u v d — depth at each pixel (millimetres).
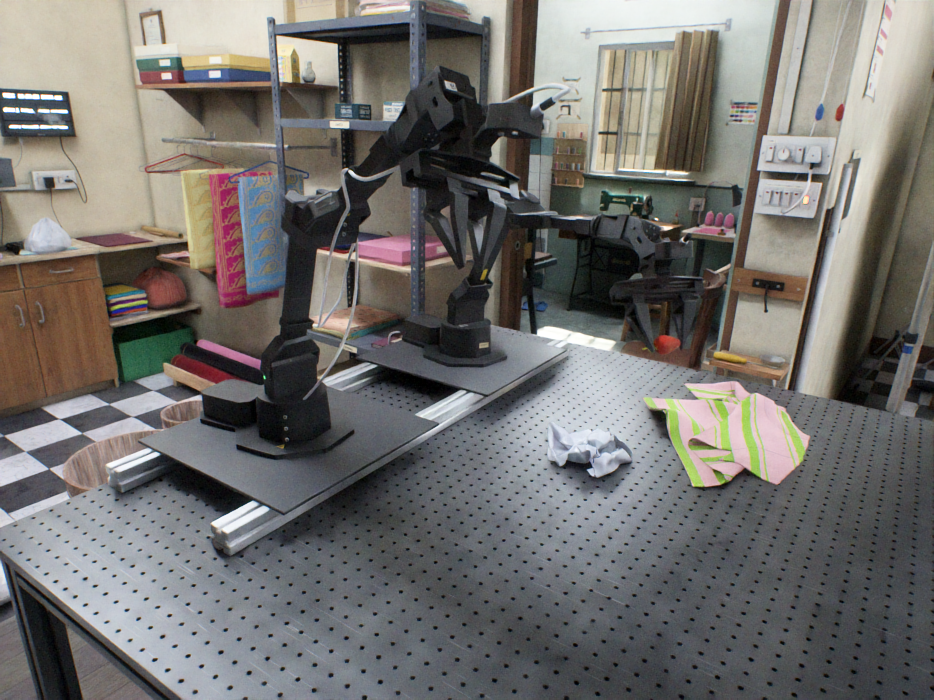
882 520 1046
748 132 4763
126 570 885
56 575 872
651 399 1483
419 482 1120
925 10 2719
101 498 1049
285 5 2428
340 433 1166
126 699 1741
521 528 1000
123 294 3690
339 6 2274
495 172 738
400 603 838
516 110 642
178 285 3935
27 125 3382
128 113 3835
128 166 3904
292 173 3197
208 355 3635
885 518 1052
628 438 1299
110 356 3648
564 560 929
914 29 2573
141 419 3355
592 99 5407
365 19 2177
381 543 956
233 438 1156
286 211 951
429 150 669
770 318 2024
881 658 771
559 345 1712
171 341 3977
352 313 1058
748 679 736
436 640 780
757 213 1967
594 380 1592
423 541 963
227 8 3168
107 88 3714
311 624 799
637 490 1114
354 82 2800
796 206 1854
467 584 876
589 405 1448
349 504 1051
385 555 930
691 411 1425
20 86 3383
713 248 5131
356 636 782
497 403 1446
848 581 902
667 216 5284
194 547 936
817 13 1747
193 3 3314
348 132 2882
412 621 808
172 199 3915
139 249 4071
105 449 2455
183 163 3744
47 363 3393
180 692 700
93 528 972
